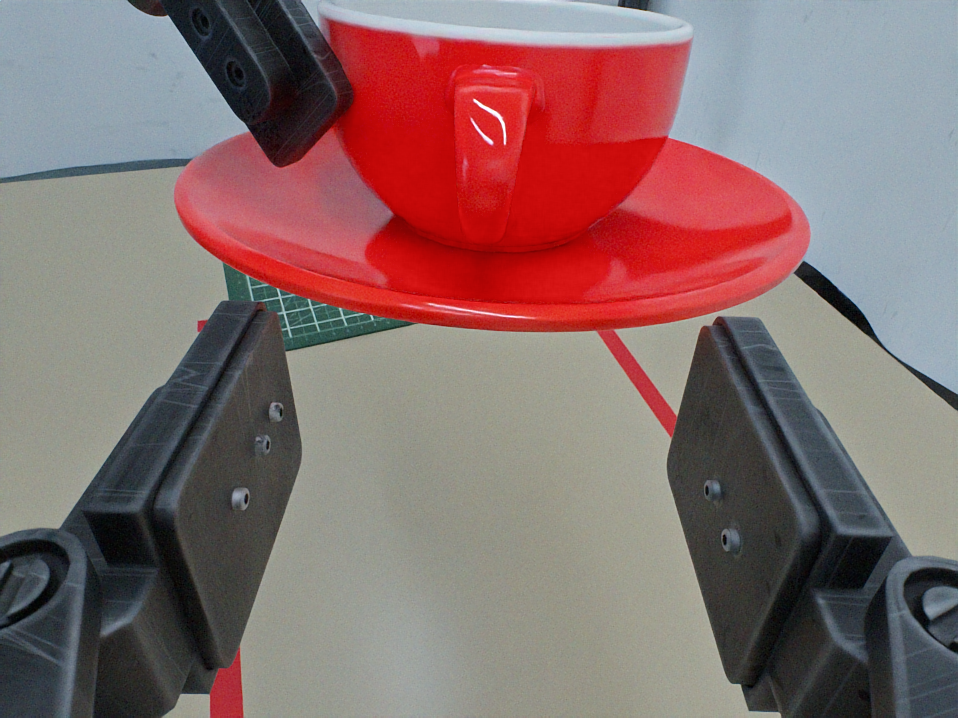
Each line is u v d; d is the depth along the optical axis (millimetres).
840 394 574
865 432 541
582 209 154
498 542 452
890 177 611
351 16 136
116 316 622
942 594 60
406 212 160
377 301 116
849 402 567
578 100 132
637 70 135
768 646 74
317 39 139
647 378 581
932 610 58
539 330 116
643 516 472
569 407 551
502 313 115
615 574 437
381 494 479
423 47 128
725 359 85
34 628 54
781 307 667
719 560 84
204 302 643
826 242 702
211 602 74
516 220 151
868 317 654
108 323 614
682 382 579
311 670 385
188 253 706
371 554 442
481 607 417
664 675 389
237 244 131
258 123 147
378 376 572
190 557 68
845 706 63
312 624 405
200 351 81
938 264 560
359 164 157
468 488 486
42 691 50
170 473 66
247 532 84
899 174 600
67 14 743
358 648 395
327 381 566
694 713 374
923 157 573
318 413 537
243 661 388
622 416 545
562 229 160
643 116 143
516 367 587
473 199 117
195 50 146
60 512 460
